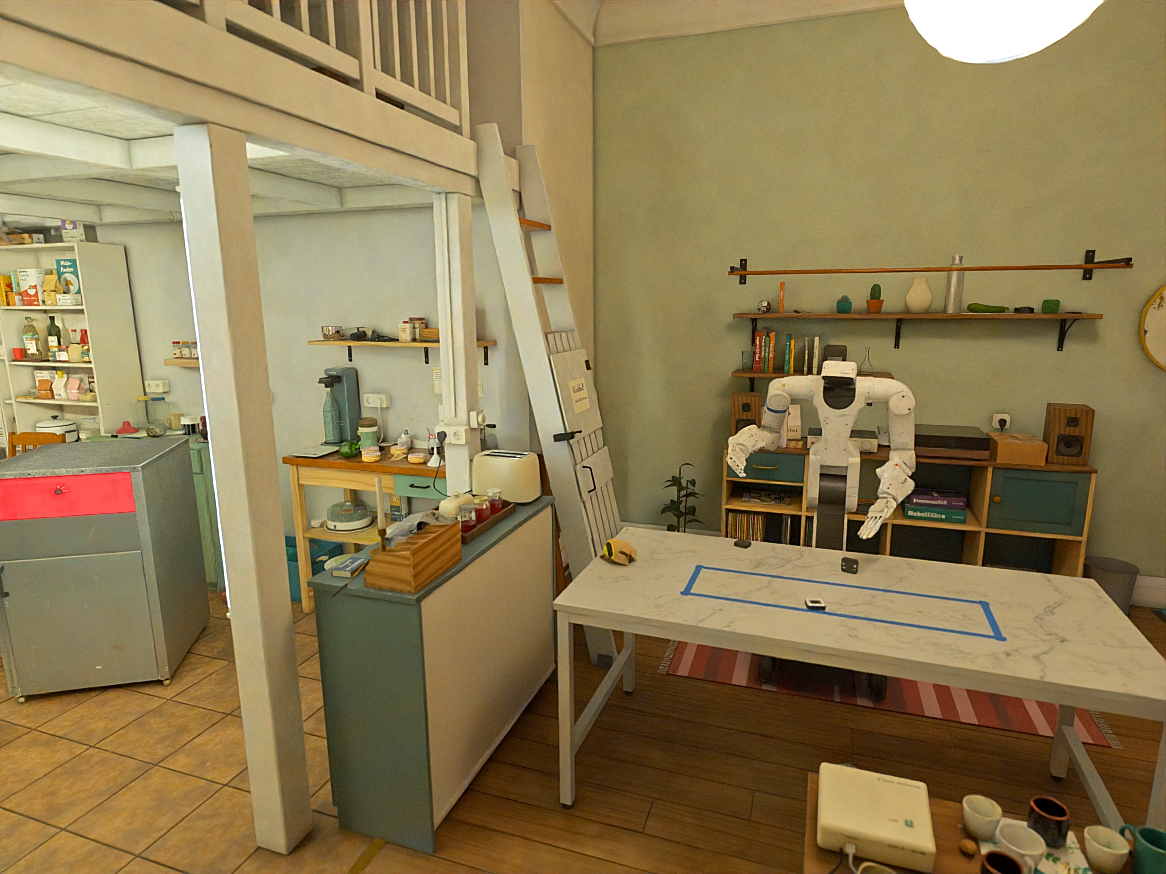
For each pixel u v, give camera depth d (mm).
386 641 1997
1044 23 1628
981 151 3608
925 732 2669
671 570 2380
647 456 4541
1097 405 3651
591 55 4147
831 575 2327
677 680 3045
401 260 3654
